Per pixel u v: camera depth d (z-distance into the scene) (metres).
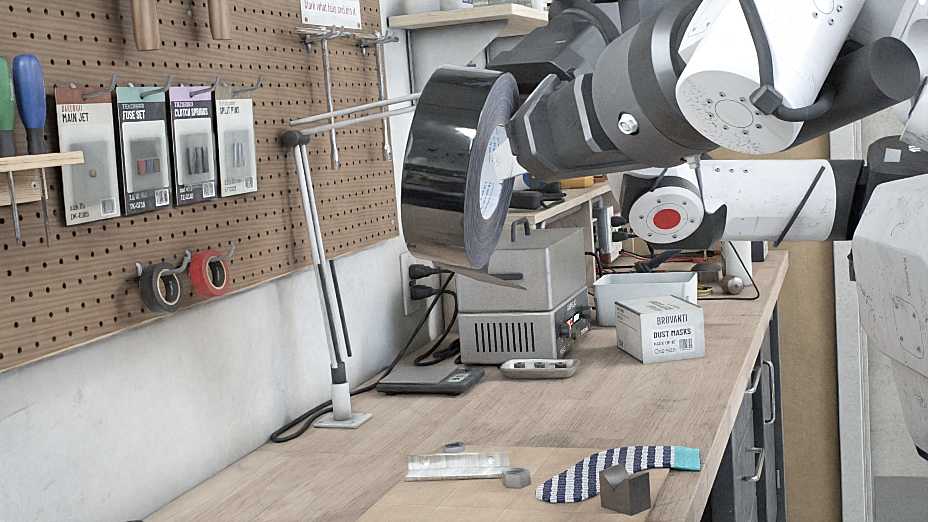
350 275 1.872
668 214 1.171
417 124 0.832
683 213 1.170
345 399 1.643
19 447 1.127
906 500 3.136
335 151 1.703
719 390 1.670
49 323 1.138
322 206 1.728
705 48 0.558
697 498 1.265
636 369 1.839
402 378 1.801
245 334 1.547
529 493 1.277
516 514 1.214
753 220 1.208
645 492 1.194
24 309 1.105
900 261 0.997
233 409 1.512
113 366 1.272
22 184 1.089
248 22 1.532
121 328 1.249
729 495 1.906
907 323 1.012
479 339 1.923
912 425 1.084
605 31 0.972
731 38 0.549
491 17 2.007
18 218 1.135
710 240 1.204
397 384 1.784
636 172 1.169
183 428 1.399
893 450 3.128
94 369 1.240
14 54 1.102
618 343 1.996
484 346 1.922
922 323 0.977
